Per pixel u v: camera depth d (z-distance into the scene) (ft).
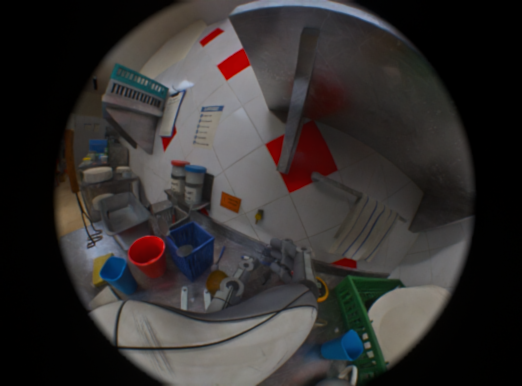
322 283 1.000
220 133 1.200
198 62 0.932
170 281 0.575
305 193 1.129
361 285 0.825
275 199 1.229
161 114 1.327
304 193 1.132
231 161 1.252
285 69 0.384
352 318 0.445
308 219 1.186
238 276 0.286
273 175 1.171
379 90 0.211
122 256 0.416
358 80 0.244
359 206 0.772
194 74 1.025
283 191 1.185
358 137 0.770
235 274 0.299
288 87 0.552
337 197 1.044
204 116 1.183
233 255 1.216
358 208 0.778
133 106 0.679
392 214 0.671
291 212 1.218
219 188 1.384
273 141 1.081
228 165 1.274
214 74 0.976
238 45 0.734
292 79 0.457
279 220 1.277
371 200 0.738
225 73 0.946
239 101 1.041
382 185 0.842
